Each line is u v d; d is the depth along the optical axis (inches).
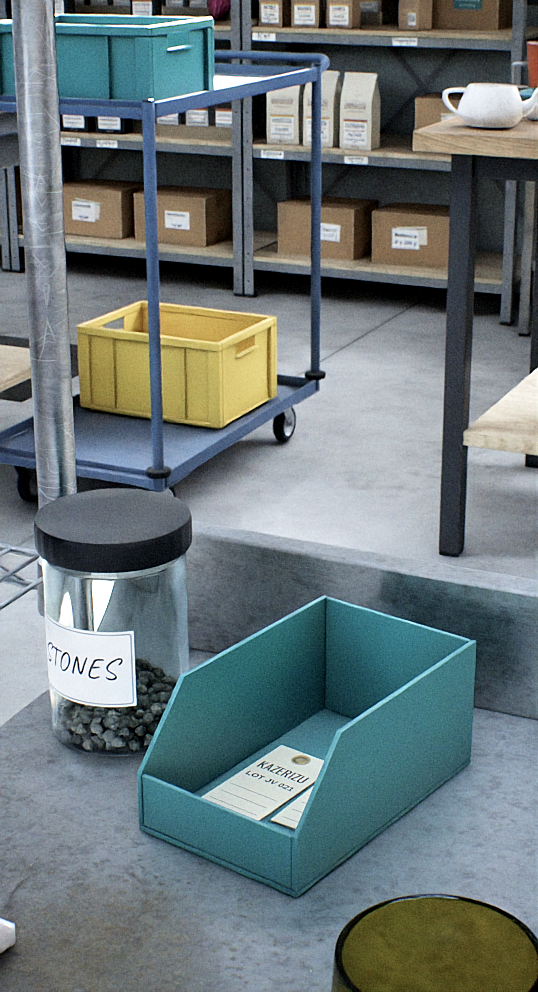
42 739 35.48
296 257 224.01
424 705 32.15
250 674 33.79
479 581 35.83
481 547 138.79
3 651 119.81
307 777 33.48
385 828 31.91
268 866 29.93
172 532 33.44
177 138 225.08
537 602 35.26
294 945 28.39
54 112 36.89
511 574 133.19
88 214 238.05
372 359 195.82
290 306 221.58
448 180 227.98
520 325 205.57
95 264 247.91
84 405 157.35
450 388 131.96
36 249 37.78
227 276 239.49
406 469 157.91
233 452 162.97
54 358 38.70
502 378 187.88
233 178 221.93
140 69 129.03
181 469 140.07
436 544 139.49
